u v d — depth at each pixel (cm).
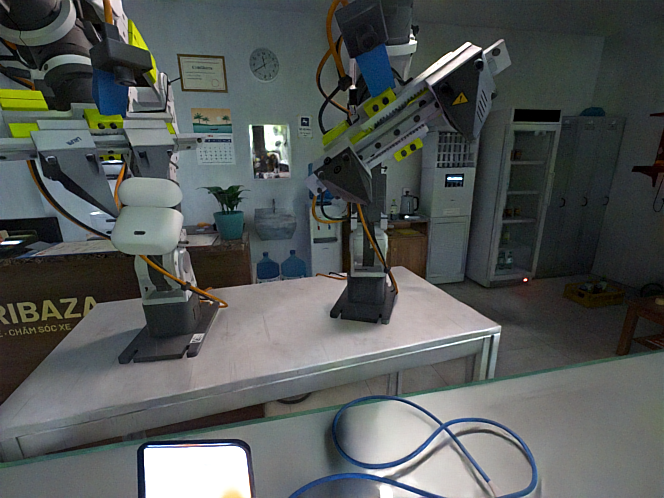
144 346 56.1
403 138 29.8
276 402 187.9
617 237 358.4
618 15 302.5
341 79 38.0
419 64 321.7
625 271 352.8
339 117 319.2
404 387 198.8
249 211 325.5
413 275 91.5
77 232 297.4
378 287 69.5
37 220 140.1
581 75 362.9
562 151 332.6
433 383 202.0
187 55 276.5
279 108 305.2
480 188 341.6
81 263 128.3
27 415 42.3
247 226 329.2
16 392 46.7
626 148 343.2
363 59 27.9
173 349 55.1
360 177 26.0
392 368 57.6
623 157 346.7
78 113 29.5
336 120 319.4
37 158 28.6
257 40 286.1
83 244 129.7
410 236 329.8
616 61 346.7
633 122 335.0
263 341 59.0
